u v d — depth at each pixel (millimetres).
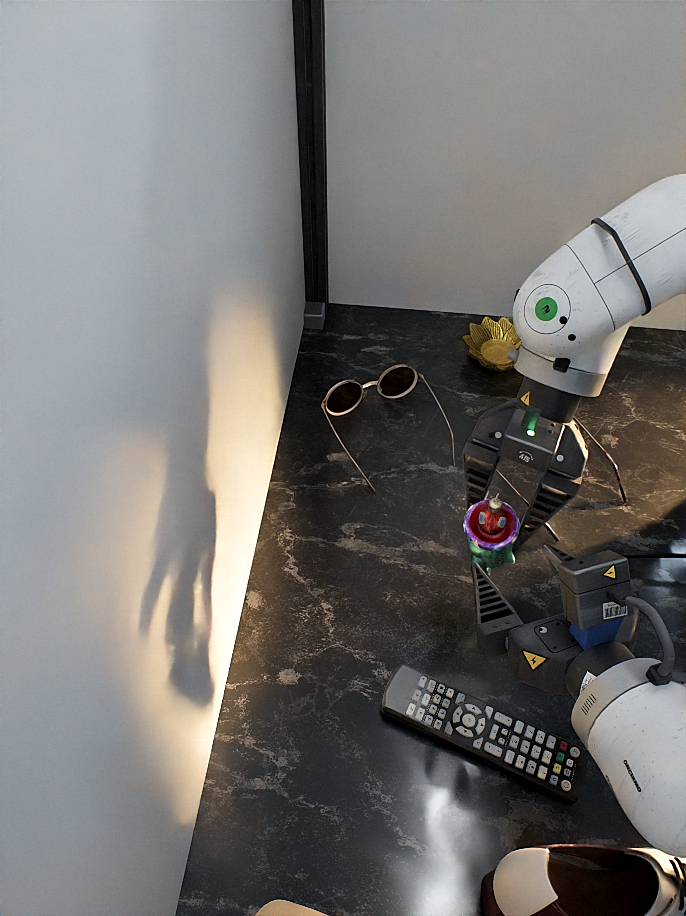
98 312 358
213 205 543
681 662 767
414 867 650
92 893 423
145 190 405
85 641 379
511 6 776
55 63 295
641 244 520
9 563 295
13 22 263
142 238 407
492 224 978
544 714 733
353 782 693
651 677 478
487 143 893
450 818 675
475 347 1021
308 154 902
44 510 321
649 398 996
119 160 366
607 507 886
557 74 823
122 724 448
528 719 730
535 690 748
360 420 969
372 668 762
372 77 848
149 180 410
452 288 1066
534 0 769
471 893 638
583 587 501
